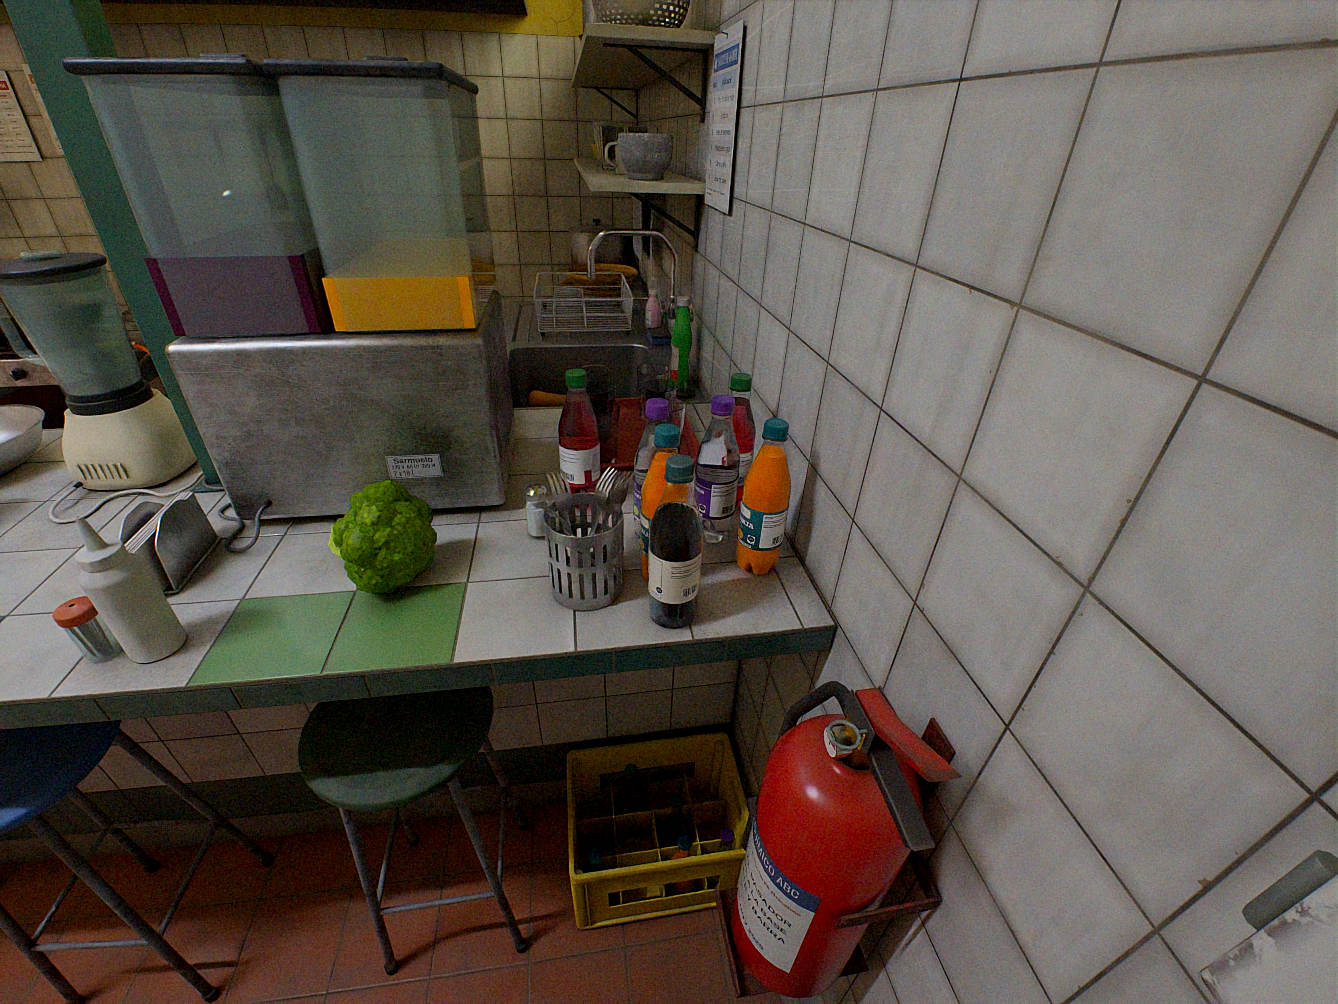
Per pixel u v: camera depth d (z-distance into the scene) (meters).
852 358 0.684
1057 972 0.415
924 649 0.572
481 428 0.867
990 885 0.488
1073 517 0.387
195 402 0.775
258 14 2.082
